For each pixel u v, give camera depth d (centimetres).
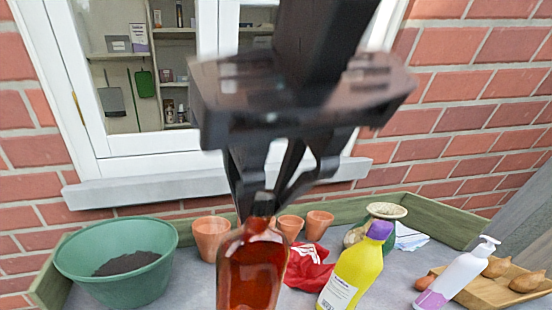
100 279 41.0
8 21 38.7
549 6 53.1
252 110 10.8
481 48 56.1
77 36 44.0
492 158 80.3
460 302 50.6
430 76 58.1
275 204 21.5
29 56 42.7
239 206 18.3
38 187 56.9
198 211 70.6
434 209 71.8
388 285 56.9
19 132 48.9
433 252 67.4
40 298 46.8
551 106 71.1
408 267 62.3
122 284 44.1
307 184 18.1
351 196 78.9
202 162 64.2
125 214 66.4
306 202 76.7
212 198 68.6
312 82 11.5
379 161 71.8
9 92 44.5
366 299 53.4
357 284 39.6
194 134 59.1
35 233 64.7
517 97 66.7
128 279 43.4
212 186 61.5
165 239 60.6
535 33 56.3
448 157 76.1
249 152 13.5
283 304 53.2
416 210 77.0
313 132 13.6
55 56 44.8
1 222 60.7
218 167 66.1
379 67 13.2
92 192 56.2
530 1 51.7
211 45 48.3
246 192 15.4
